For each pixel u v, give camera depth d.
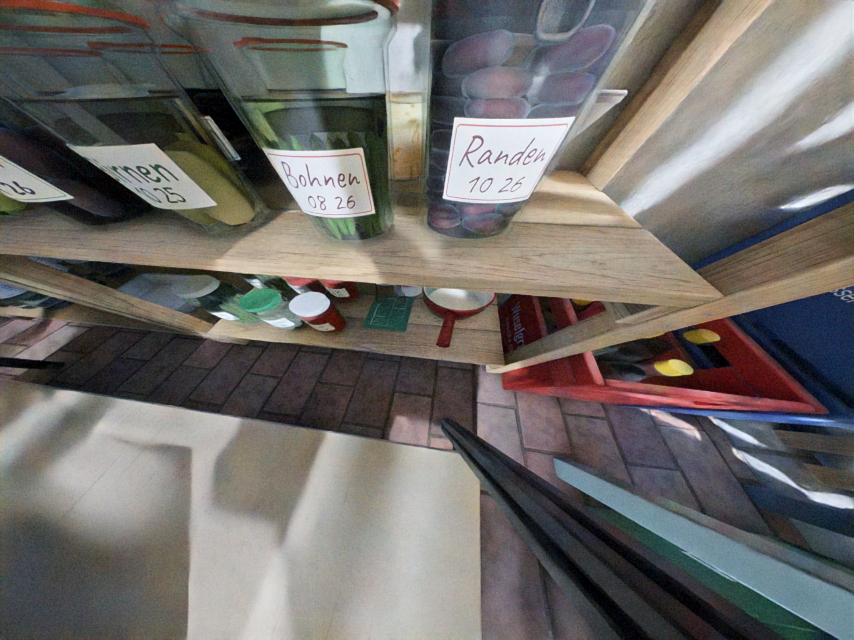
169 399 0.532
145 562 0.218
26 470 0.270
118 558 0.220
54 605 0.200
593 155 0.283
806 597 0.154
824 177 0.288
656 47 0.205
